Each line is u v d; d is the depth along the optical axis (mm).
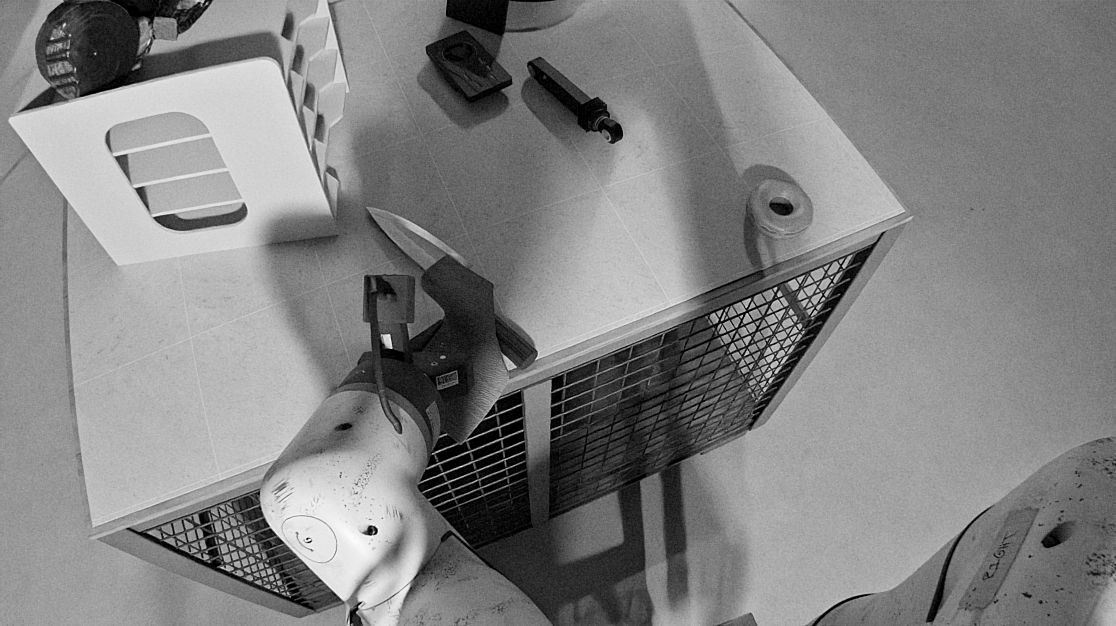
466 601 441
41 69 616
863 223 990
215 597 1588
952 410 1910
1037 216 2302
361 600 480
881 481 1804
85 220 816
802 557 1702
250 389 833
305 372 848
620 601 1645
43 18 2778
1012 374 1972
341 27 1171
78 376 827
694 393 1775
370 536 470
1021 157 2452
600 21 1187
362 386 566
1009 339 2034
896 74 2629
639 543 1718
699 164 1029
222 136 749
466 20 1167
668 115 1077
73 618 1511
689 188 1006
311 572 1518
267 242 935
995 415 1902
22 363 1872
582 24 1181
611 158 1028
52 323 1949
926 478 1807
